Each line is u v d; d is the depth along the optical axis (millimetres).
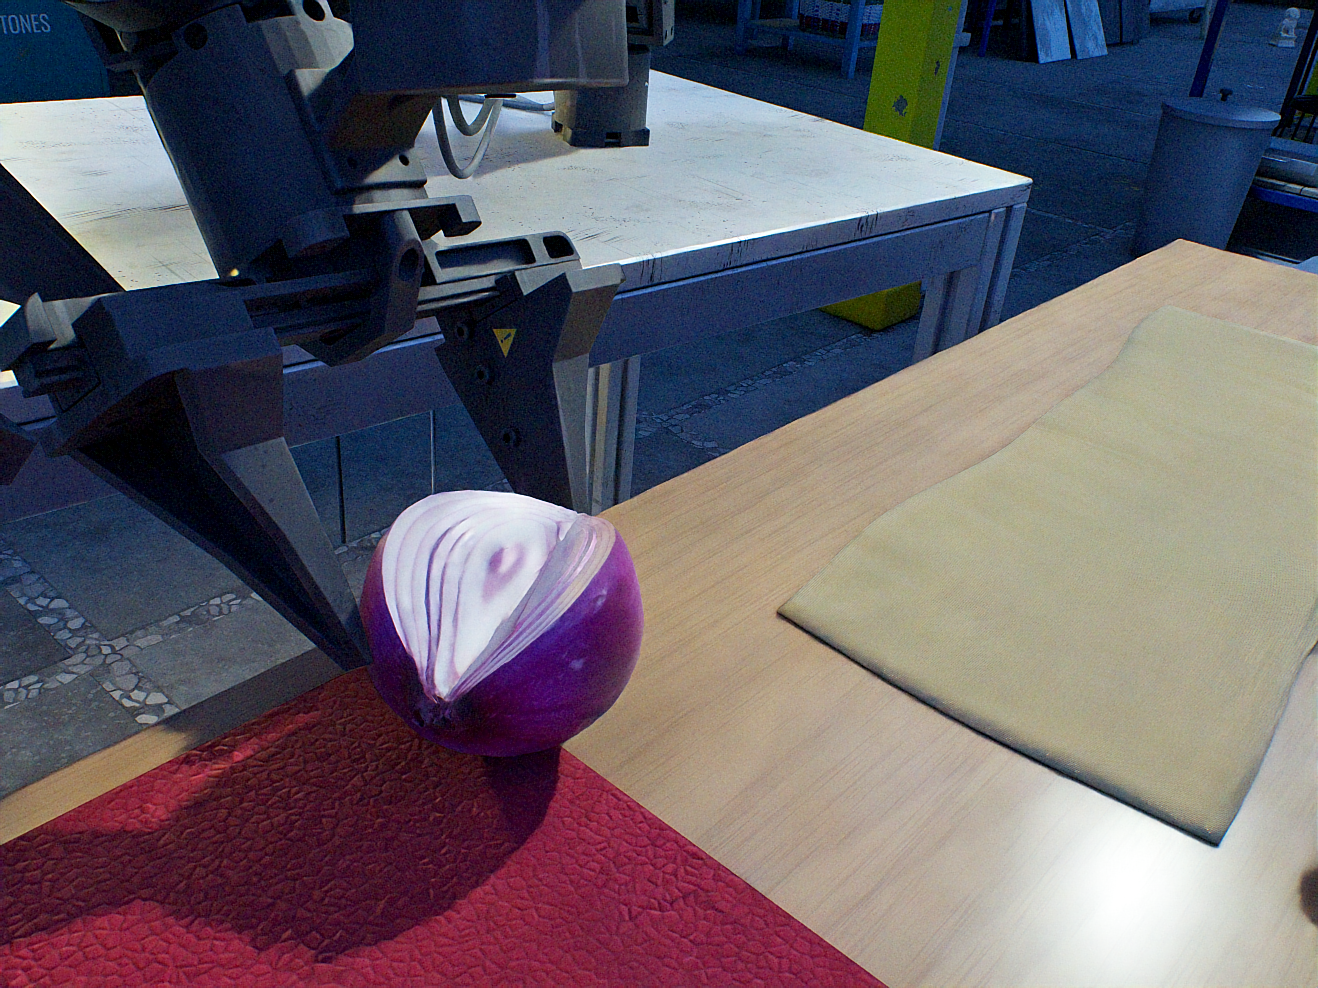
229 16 267
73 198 562
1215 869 285
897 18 2378
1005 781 306
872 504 432
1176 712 335
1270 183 3324
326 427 479
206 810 271
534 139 746
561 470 326
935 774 306
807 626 358
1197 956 262
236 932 243
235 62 267
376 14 233
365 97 260
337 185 268
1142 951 261
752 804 291
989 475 457
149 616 1509
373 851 265
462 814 277
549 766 293
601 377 1121
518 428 335
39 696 1361
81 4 254
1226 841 294
